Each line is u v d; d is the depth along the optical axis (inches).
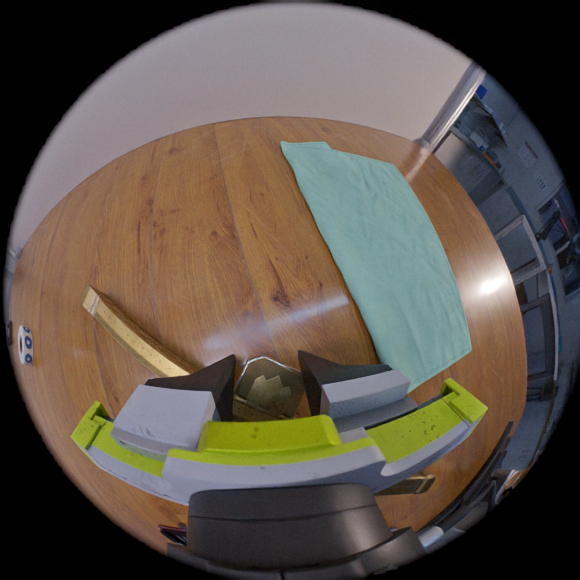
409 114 12.27
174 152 8.39
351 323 6.95
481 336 8.38
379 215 8.96
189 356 5.54
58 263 4.67
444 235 10.24
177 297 6.04
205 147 8.84
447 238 10.24
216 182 7.95
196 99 7.29
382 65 6.20
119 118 4.63
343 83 8.86
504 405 7.26
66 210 5.54
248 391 4.22
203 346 5.75
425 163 14.39
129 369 4.81
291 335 6.42
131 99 3.86
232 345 5.95
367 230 8.45
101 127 3.97
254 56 5.14
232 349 5.91
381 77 7.75
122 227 6.32
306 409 5.70
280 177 8.71
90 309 3.97
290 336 6.40
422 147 16.88
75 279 4.95
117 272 5.72
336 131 12.10
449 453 5.59
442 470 5.16
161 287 6.01
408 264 8.30
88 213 6.02
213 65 4.86
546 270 18.13
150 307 5.71
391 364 6.32
